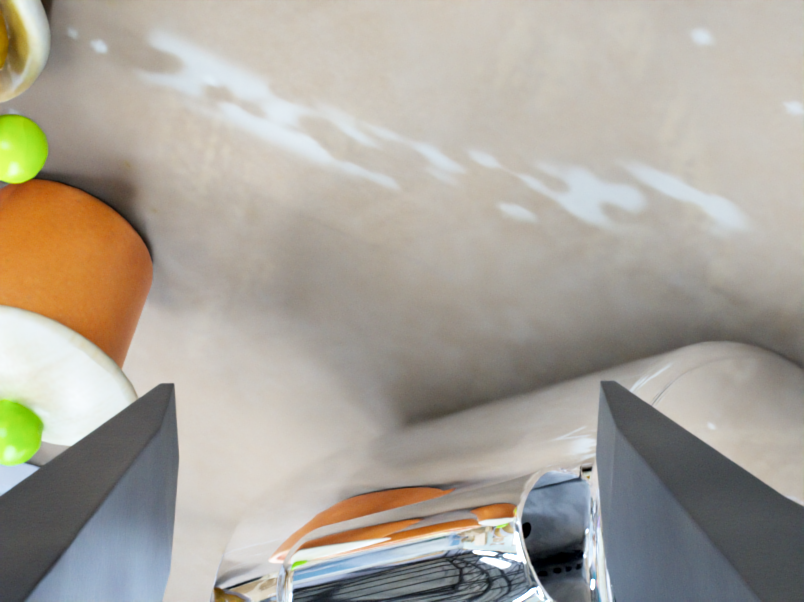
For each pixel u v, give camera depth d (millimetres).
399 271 537
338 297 555
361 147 506
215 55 499
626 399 230
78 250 544
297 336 576
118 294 549
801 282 486
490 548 440
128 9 498
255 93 505
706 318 508
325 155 513
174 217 555
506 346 545
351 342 569
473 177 499
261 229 545
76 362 518
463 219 513
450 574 450
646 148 471
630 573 220
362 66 484
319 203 528
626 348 528
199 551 690
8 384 524
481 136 487
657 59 449
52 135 546
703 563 192
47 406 525
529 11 452
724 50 440
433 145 496
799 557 185
